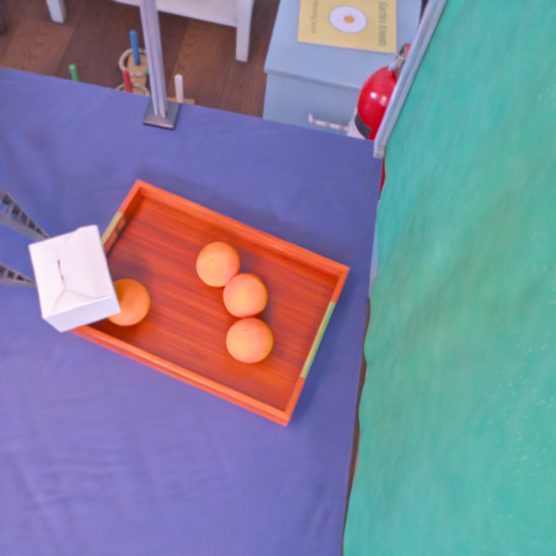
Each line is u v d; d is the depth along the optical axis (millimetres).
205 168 1123
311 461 930
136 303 934
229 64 2164
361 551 778
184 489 896
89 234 897
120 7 2219
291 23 1704
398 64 1244
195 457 915
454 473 506
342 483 922
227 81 2132
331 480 922
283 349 989
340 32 1702
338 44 1683
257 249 1057
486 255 529
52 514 864
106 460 901
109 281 857
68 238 898
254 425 943
